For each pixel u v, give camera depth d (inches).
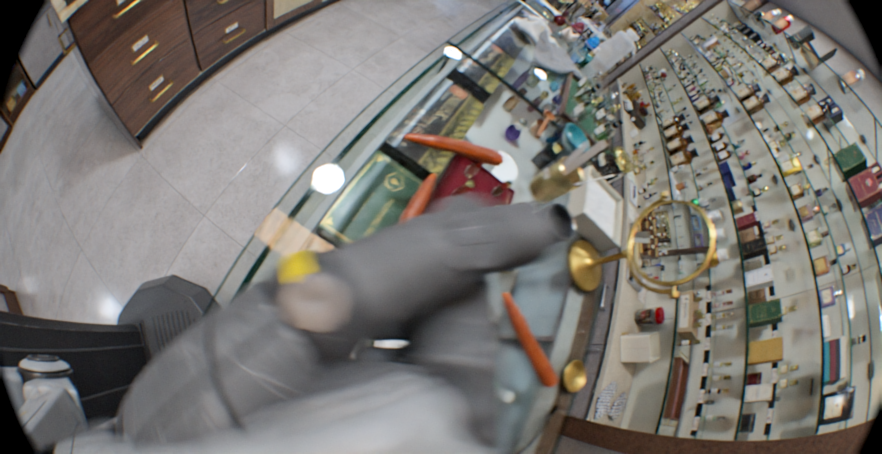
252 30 40.05
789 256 20.59
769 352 15.44
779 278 21.53
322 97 50.94
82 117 19.81
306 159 46.18
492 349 2.27
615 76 91.73
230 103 41.28
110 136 25.57
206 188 36.27
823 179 14.69
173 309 22.65
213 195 36.69
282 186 42.97
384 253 2.25
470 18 86.96
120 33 11.45
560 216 15.63
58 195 15.60
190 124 36.39
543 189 17.73
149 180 30.51
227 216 37.23
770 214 26.43
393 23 67.55
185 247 32.42
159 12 16.06
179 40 24.22
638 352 36.67
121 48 13.39
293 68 49.57
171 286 23.52
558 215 15.69
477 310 2.81
